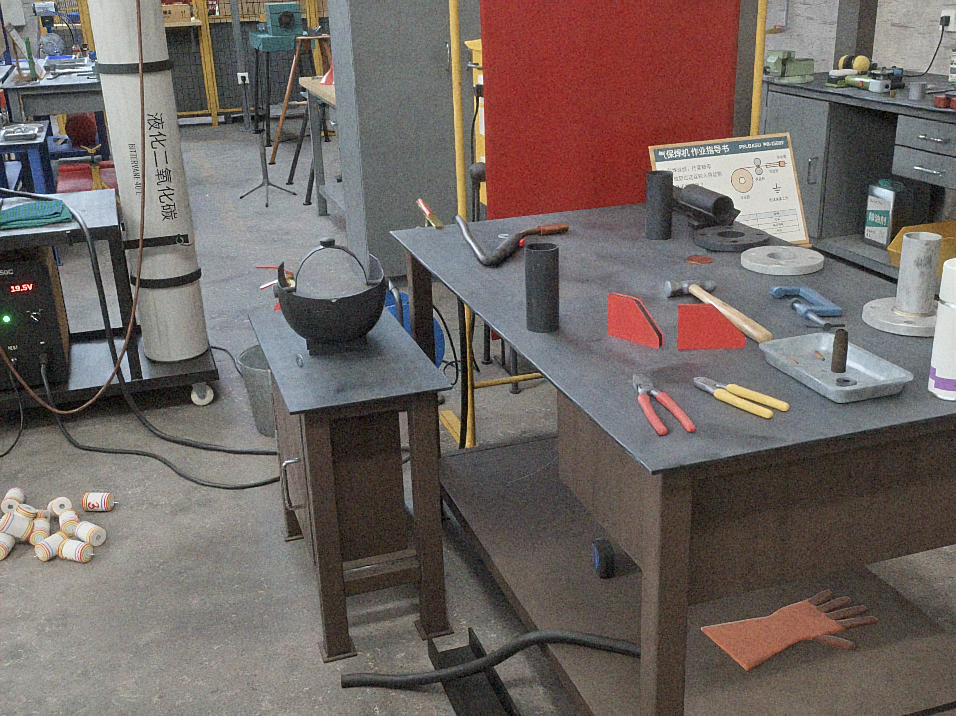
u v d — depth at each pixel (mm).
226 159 8108
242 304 4692
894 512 1658
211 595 2552
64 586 2614
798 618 2072
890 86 4302
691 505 1461
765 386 1629
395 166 4630
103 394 3472
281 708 2160
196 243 5732
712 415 1536
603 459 1765
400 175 4650
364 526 2316
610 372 1705
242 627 2425
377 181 4626
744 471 1536
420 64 4519
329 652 2299
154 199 3506
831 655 1972
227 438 3383
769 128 4911
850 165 4615
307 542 2372
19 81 6081
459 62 2800
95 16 3322
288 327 2524
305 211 6366
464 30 4531
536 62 2878
